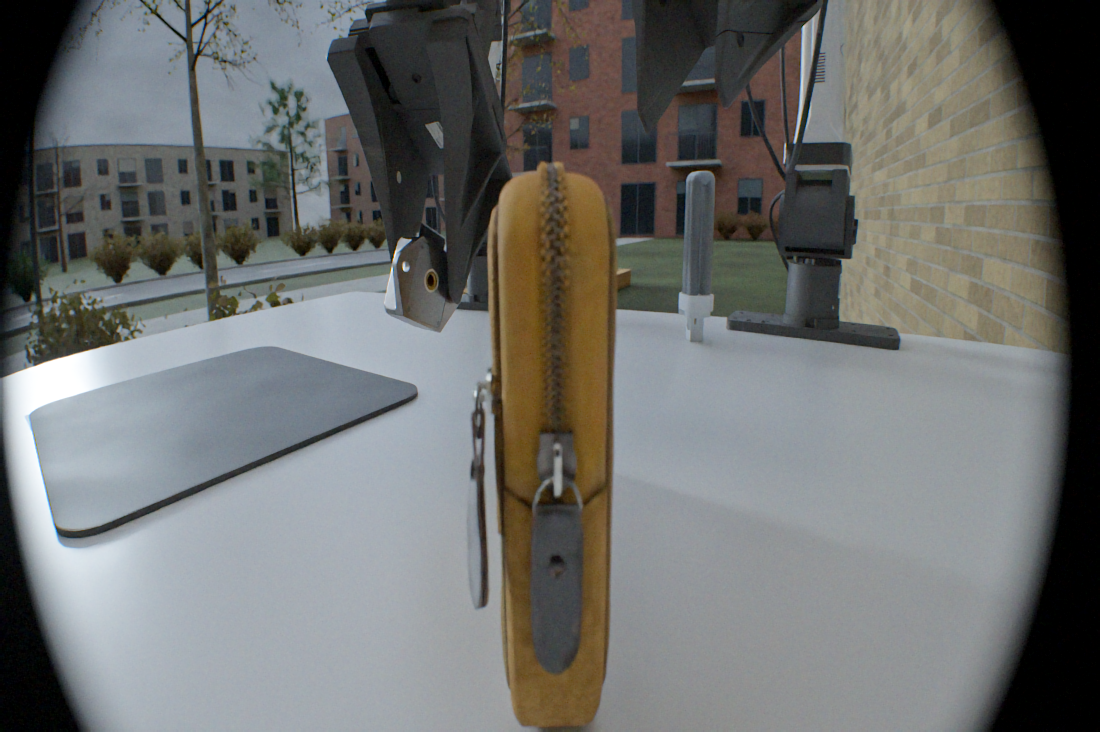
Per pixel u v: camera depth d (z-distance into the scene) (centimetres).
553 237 9.5
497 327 10.5
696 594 17.9
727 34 20.3
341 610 17.5
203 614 16.9
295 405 36.8
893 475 25.1
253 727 12.9
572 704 11.6
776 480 25.5
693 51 27.1
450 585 18.8
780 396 37.3
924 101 197.1
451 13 23.3
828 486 24.6
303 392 39.6
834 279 52.8
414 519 23.1
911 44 216.8
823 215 49.9
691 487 25.2
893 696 13.0
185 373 45.6
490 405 11.1
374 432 32.8
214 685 14.0
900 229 240.2
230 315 190.0
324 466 28.2
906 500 22.7
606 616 11.9
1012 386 37.2
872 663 14.2
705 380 41.5
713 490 24.8
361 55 25.1
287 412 35.4
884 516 21.7
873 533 20.5
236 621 16.7
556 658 10.6
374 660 15.4
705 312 53.0
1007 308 112.9
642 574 19.1
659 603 17.6
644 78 24.3
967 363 44.0
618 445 30.1
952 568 17.7
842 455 27.7
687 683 14.4
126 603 16.9
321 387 40.8
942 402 34.7
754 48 21.6
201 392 40.0
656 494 24.7
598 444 10.6
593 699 11.7
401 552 20.7
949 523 20.5
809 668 14.4
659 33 25.0
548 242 9.4
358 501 24.6
